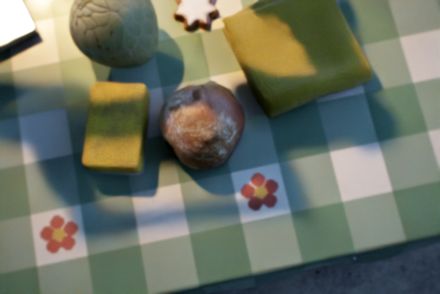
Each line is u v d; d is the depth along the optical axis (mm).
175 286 704
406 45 768
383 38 771
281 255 708
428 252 1437
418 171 727
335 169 731
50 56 783
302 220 718
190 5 782
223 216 723
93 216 729
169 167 740
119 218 727
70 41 787
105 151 713
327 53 748
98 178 740
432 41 768
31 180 743
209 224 721
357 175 729
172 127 699
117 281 709
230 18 751
